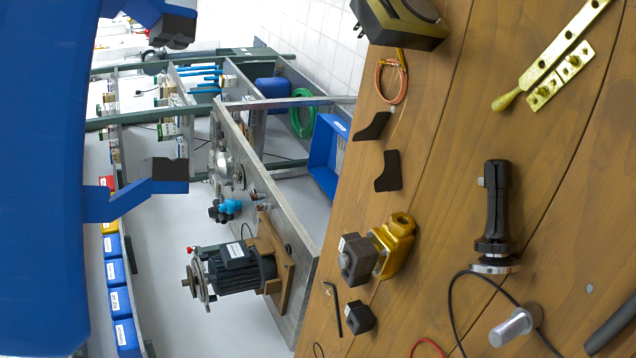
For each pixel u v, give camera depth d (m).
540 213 0.319
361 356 0.677
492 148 0.365
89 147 2.230
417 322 0.518
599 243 0.257
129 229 1.725
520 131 0.327
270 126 2.695
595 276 0.262
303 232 1.119
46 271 0.111
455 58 0.386
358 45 2.003
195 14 0.156
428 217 0.475
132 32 4.462
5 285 0.101
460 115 0.398
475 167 0.391
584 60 0.241
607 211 0.247
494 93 0.348
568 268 0.291
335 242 0.709
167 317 1.385
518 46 0.306
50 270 0.112
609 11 0.203
